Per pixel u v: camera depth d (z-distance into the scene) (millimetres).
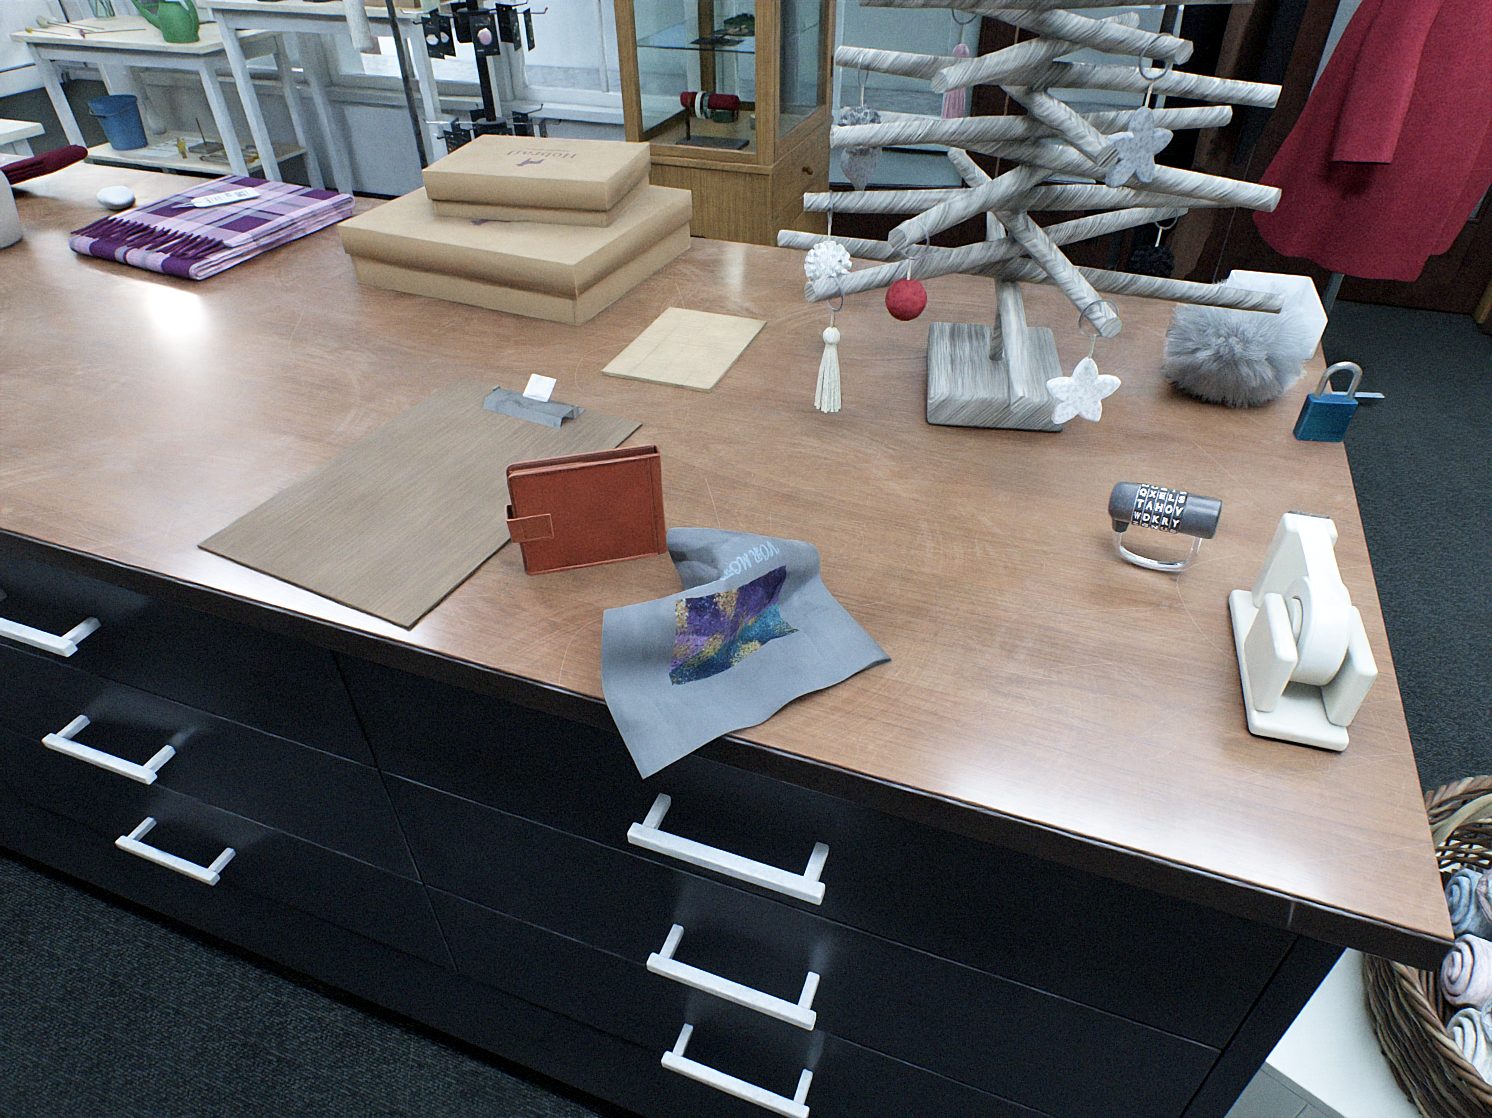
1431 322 3167
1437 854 1082
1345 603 577
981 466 860
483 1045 1236
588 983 995
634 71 2622
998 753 597
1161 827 552
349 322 1130
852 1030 847
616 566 752
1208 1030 661
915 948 735
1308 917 521
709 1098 1066
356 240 1179
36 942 1475
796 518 800
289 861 1096
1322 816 556
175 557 770
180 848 1204
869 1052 860
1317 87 2323
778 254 1284
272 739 924
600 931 912
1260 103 733
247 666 854
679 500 824
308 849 1054
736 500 823
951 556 756
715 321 1106
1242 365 917
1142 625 689
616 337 1086
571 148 1229
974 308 1134
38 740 1163
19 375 1033
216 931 1362
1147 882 551
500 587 734
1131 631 684
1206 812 559
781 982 842
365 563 755
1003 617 698
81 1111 1280
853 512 806
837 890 725
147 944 1470
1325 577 597
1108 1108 769
